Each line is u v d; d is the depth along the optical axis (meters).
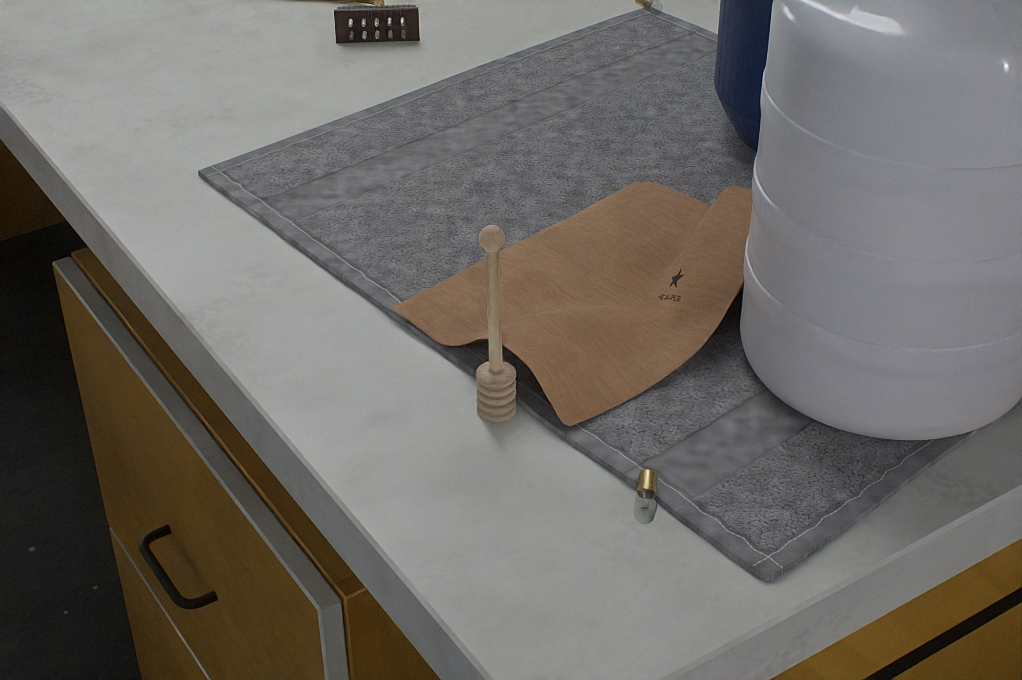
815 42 0.659
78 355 1.411
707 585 0.680
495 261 0.724
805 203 0.699
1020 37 0.634
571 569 0.689
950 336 0.705
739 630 0.658
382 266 0.883
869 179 0.667
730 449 0.749
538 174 0.968
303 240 0.906
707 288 0.818
